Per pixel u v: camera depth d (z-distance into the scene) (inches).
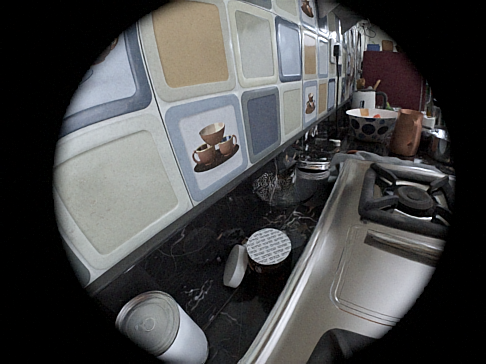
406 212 10.94
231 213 13.06
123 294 7.33
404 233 8.94
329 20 24.06
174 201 9.63
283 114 17.63
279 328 6.09
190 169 9.99
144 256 8.06
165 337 5.86
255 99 13.51
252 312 10.13
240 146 13.23
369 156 21.27
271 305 10.38
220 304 10.75
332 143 33.03
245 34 11.00
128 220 7.72
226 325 9.59
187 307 10.71
